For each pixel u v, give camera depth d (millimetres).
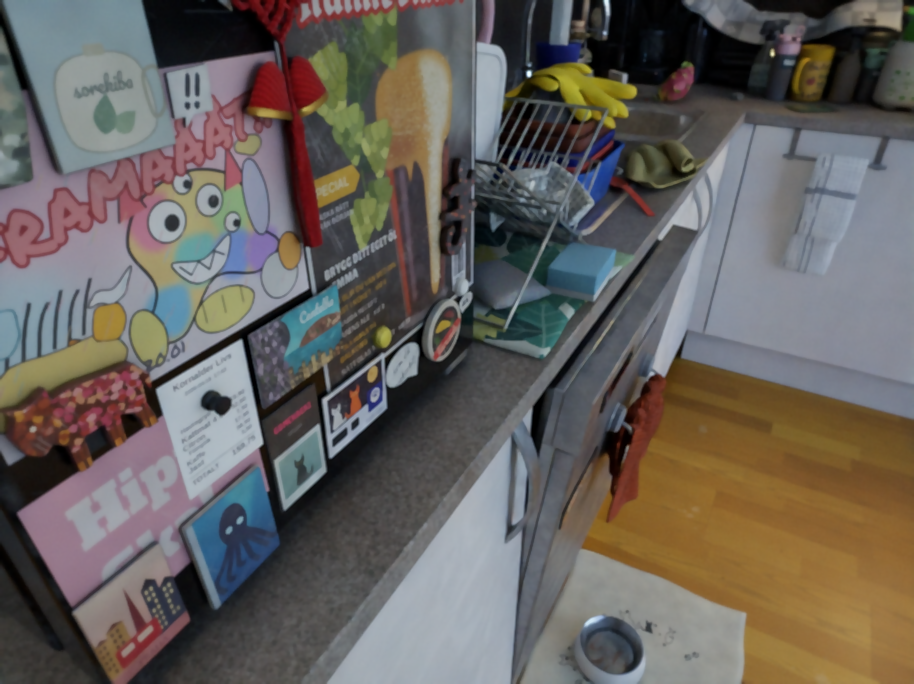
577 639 1317
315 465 456
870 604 1417
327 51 358
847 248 1784
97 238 267
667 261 1013
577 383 725
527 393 626
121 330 289
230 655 393
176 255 305
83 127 244
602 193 1077
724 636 1351
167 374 319
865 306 1833
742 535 1588
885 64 1708
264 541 417
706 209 1727
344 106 383
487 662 878
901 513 1646
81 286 267
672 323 1734
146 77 261
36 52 223
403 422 588
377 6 385
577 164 928
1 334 243
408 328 527
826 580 1473
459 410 602
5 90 215
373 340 482
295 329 391
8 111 218
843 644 1336
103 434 293
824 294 1874
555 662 1305
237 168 323
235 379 363
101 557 313
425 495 508
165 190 290
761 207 1848
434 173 498
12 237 238
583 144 910
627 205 1090
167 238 298
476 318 734
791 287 1913
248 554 406
